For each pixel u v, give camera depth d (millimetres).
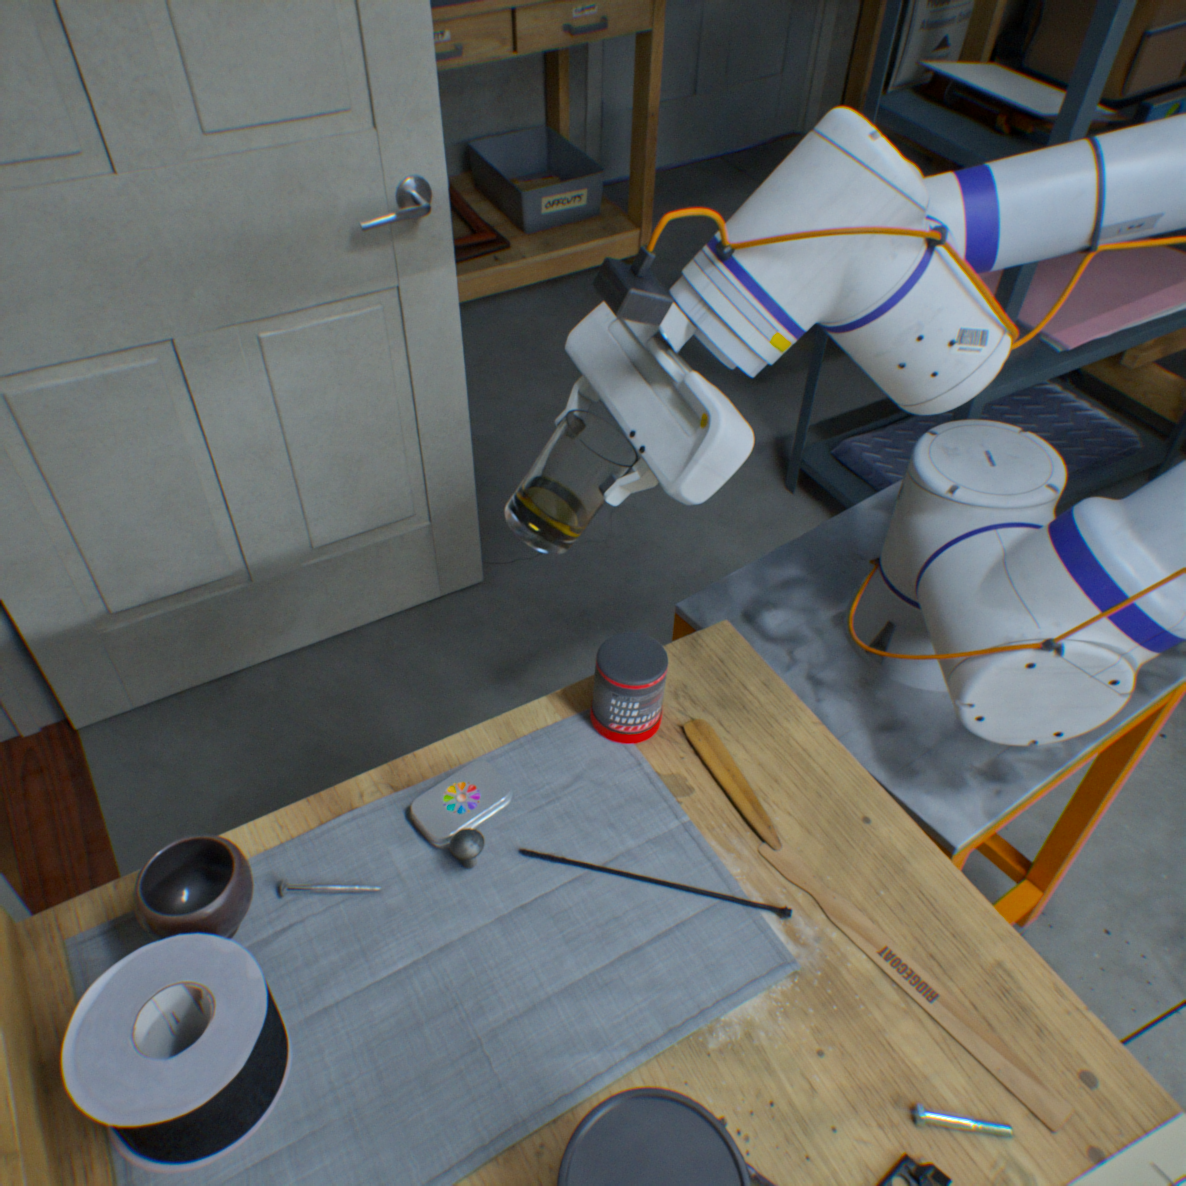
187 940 842
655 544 2585
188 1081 770
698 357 3174
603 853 1001
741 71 3982
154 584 2030
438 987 911
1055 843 1635
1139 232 896
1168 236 3656
